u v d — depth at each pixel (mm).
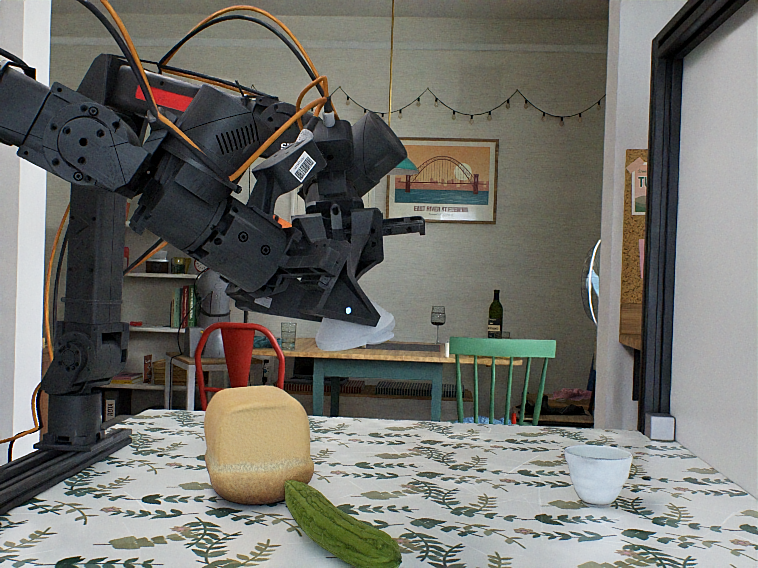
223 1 4927
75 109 622
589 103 5050
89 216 1012
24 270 1821
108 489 928
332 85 5151
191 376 4185
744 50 1068
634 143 1702
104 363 1023
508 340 3551
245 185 5194
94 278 1011
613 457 953
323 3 4904
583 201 5060
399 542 779
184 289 4992
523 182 5082
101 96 986
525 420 4131
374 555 677
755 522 882
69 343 1006
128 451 1118
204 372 4991
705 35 1210
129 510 852
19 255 1797
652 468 1118
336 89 5126
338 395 4629
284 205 5180
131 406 5245
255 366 4332
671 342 1350
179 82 971
